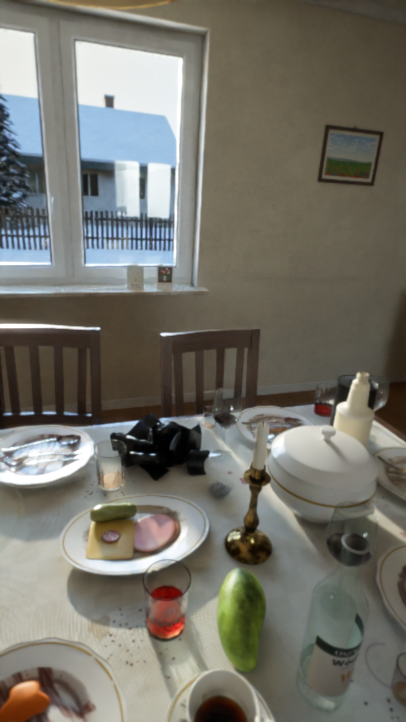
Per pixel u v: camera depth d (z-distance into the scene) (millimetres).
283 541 809
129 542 769
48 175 2309
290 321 3020
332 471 784
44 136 2239
